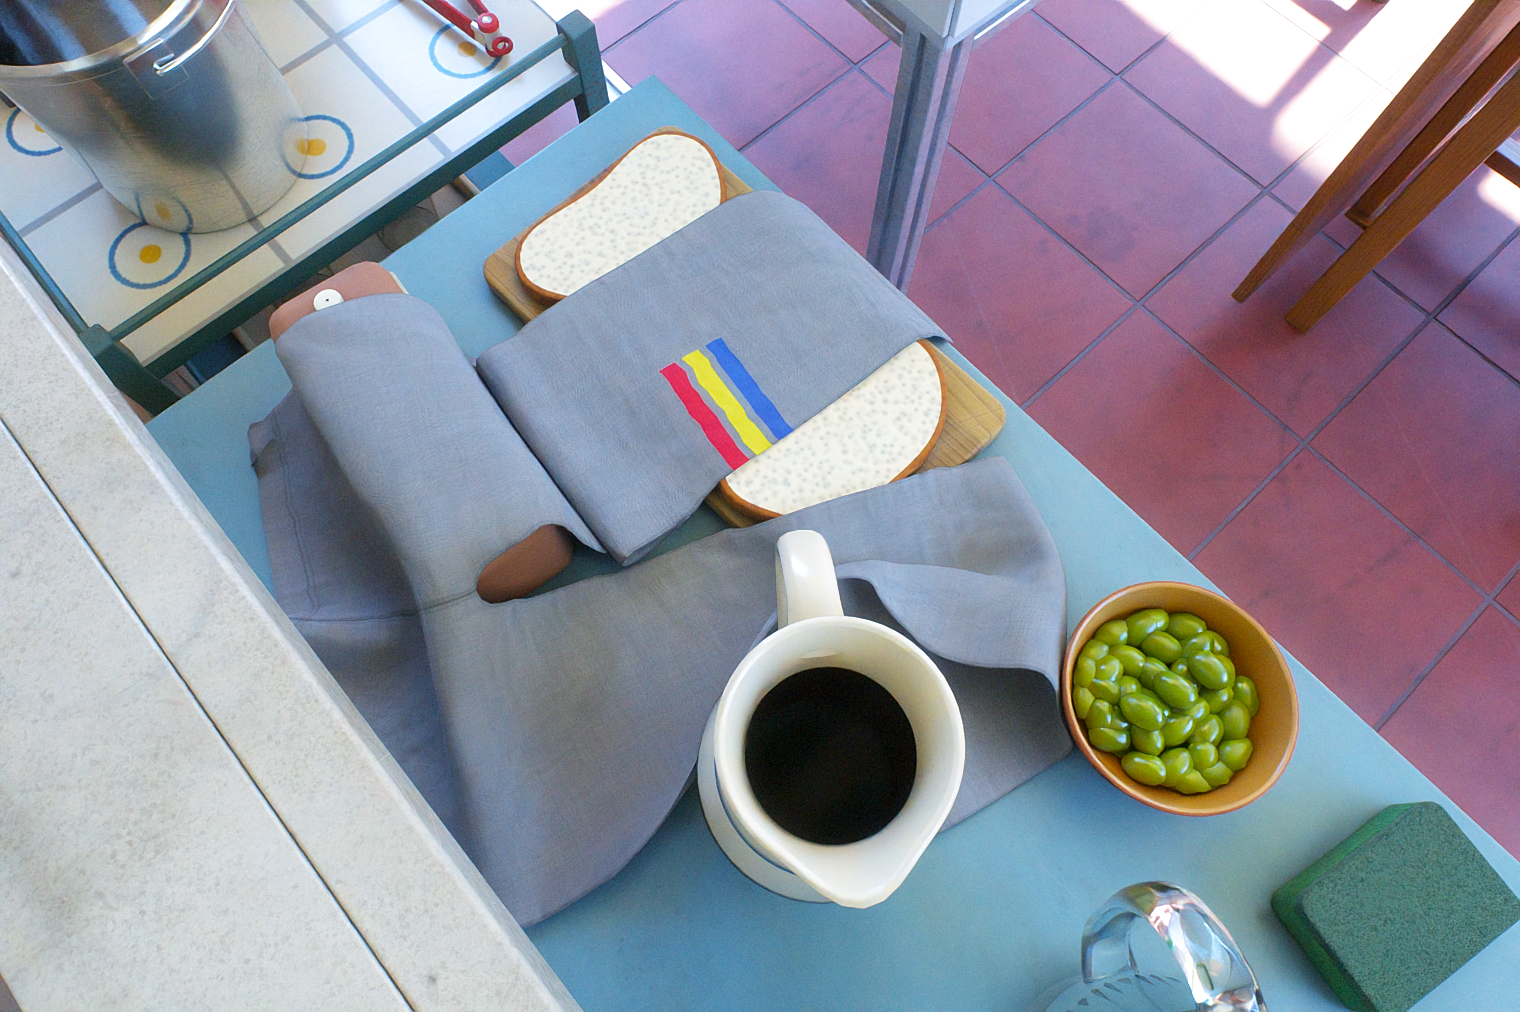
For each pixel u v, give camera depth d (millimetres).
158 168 638
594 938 510
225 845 417
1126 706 508
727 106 1746
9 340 501
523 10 779
